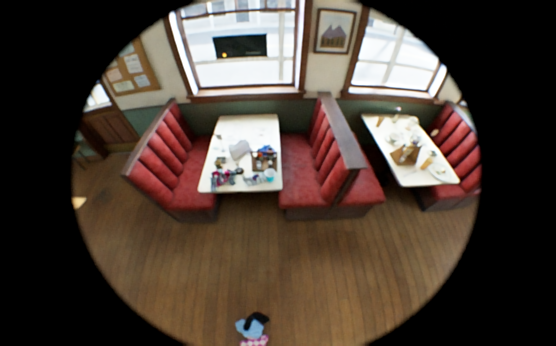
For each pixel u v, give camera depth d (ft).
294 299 5.104
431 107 6.867
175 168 6.060
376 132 6.318
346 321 4.642
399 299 4.900
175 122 6.189
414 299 4.822
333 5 4.048
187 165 6.619
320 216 6.579
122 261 5.666
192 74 5.975
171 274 5.513
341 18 4.332
